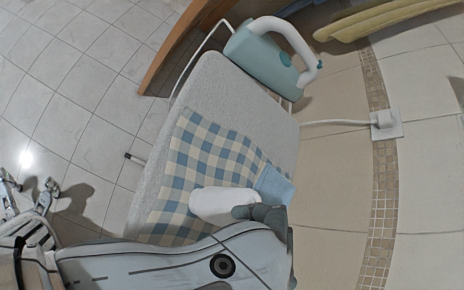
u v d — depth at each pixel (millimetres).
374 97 397
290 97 478
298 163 516
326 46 625
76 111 741
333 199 390
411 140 287
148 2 1021
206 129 301
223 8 1112
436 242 171
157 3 1073
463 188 156
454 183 178
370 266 256
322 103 536
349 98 462
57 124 662
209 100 311
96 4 740
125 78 943
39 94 568
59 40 609
